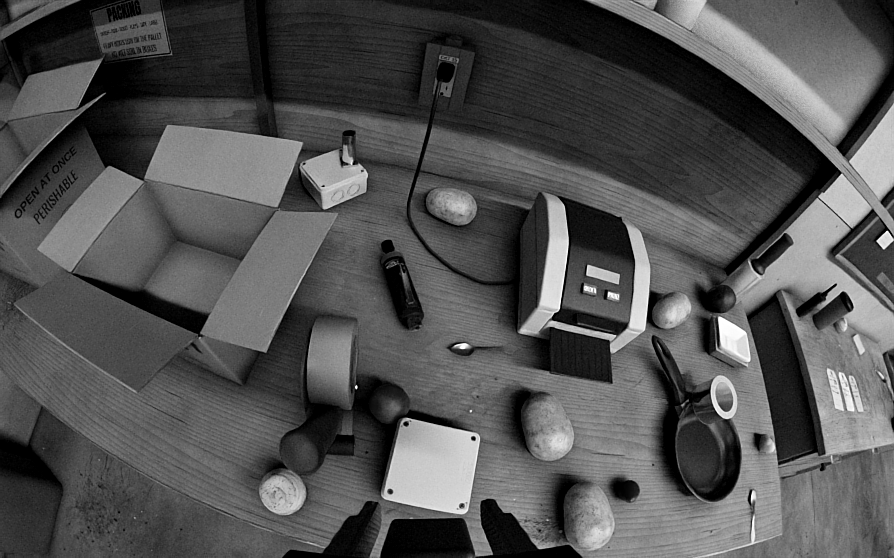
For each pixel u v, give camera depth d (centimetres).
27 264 35.0
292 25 50.9
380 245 64.6
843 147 40.6
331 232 64.4
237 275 37.3
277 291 35.2
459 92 56.1
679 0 27.4
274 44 54.2
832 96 35.1
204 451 39.4
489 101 61.4
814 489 129.3
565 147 66.6
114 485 87.2
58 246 32.0
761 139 50.3
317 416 33.0
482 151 71.5
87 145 43.9
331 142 74.4
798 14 27.3
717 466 49.8
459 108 58.9
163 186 43.8
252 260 38.5
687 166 62.2
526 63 53.5
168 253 54.5
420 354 54.2
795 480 132.9
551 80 55.3
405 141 72.2
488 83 58.3
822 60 31.0
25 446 75.4
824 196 53.8
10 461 55.8
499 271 66.1
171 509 90.8
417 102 63.9
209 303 51.2
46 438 83.7
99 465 88.8
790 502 124.3
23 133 39.0
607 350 53.9
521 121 63.8
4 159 37.8
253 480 39.2
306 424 28.5
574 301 50.9
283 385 47.4
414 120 67.5
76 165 42.6
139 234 45.5
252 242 51.5
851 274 68.4
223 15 47.7
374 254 63.2
